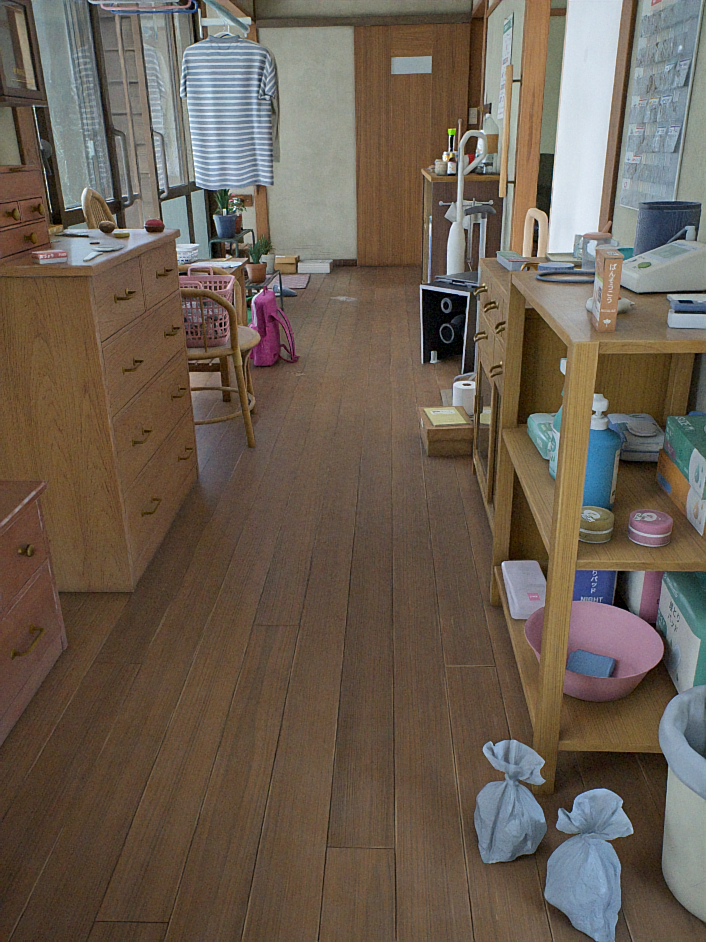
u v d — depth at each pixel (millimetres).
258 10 6924
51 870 1331
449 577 2185
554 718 1393
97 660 1865
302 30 6966
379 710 1681
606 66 2658
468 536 2409
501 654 1855
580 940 1199
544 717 1393
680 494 1436
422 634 1935
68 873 1325
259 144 4459
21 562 1678
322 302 5992
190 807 1447
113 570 2120
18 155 2535
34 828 1413
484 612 2027
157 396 2358
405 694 1728
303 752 1570
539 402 1903
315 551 2339
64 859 1351
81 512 2057
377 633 1943
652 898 1263
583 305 1378
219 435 3290
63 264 1817
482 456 2817
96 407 1942
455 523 2493
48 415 1956
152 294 2311
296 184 7454
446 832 1385
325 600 2087
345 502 2654
